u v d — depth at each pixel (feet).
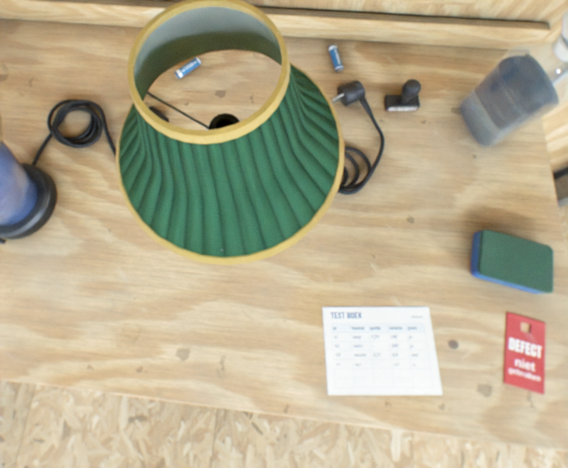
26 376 1.848
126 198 1.134
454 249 1.996
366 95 2.333
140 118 0.817
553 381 1.772
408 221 2.055
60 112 2.272
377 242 2.021
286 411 1.764
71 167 2.227
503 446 4.005
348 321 1.888
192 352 1.863
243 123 0.728
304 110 1.000
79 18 2.547
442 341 1.845
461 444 4.023
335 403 1.769
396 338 1.854
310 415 1.755
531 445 1.689
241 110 2.324
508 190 2.097
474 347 1.832
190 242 1.048
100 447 4.114
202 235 1.019
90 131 2.306
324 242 2.030
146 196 1.044
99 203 2.145
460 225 2.038
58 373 1.849
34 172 2.120
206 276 1.987
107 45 2.526
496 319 1.872
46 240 2.080
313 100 1.103
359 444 4.051
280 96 0.761
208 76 2.417
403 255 1.993
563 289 1.910
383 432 4.082
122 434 4.150
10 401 4.295
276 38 0.814
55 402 4.278
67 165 2.232
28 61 2.501
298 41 2.489
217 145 0.758
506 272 1.850
